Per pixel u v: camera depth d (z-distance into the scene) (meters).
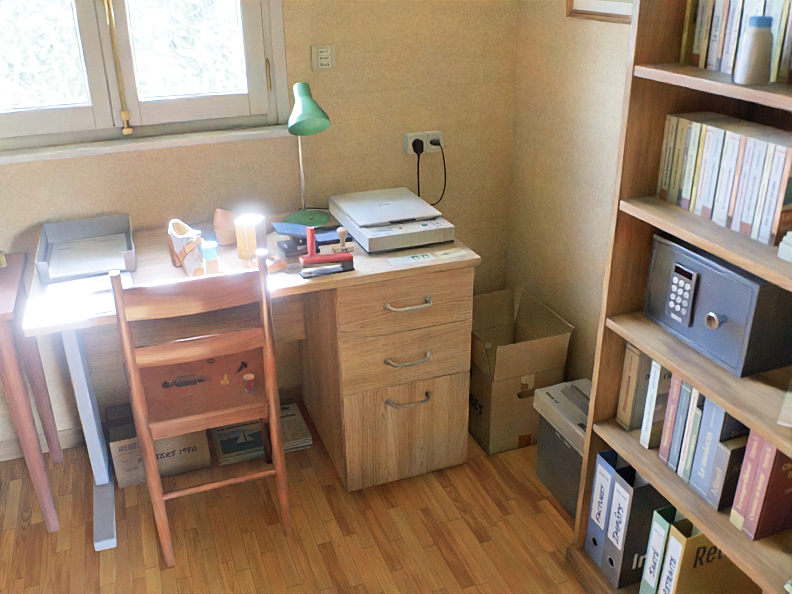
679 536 1.597
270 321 1.887
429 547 2.131
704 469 1.552
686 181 1.508
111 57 2.142
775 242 1.327
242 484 2.399
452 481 2.399
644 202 1.574
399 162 2.607
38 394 2.387
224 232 2.204
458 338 2.224
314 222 2.362
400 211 2.278
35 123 2.140
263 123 2.390
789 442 1.260
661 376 1.648
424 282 2.105
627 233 1.634
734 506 1.482
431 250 2.166
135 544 2.153
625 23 2.002
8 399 1.989
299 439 2.559
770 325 1.420
